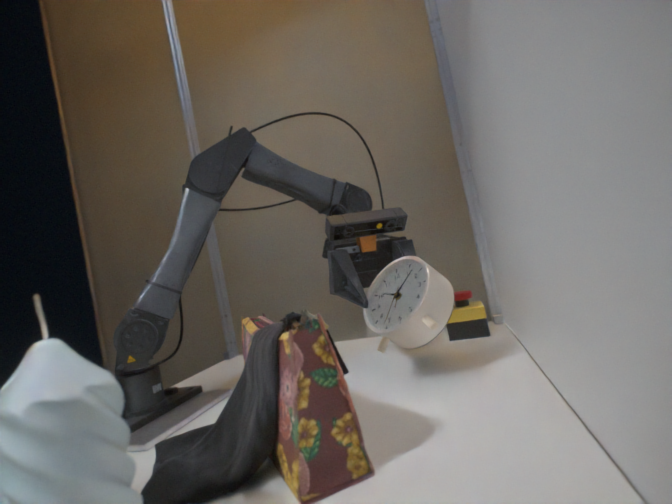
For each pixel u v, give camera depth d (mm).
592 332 244
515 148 349
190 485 304
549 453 279
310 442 286
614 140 164
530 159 305
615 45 148
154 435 460
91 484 201
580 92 188
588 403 286
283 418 294
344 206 661
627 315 188
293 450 284
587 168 198
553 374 390
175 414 529
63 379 208
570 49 189
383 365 602
